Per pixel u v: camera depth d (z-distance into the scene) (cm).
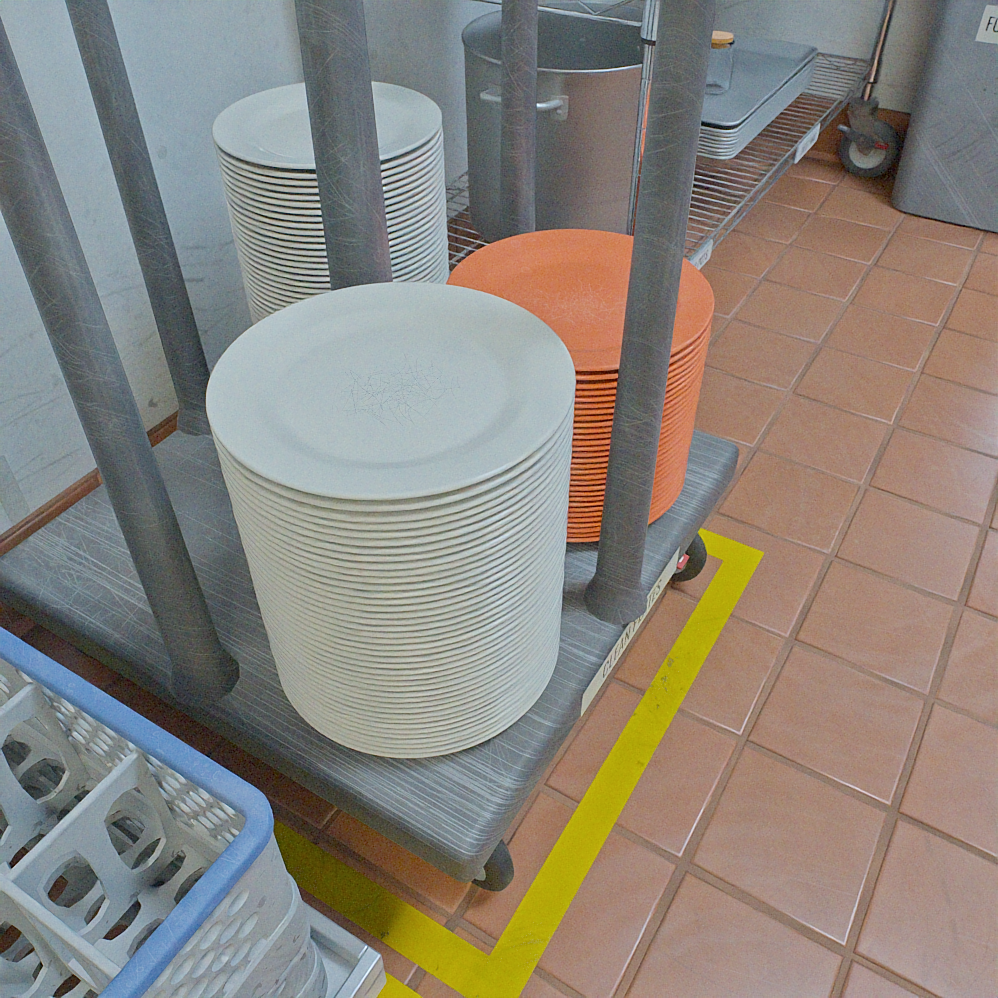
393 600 62.6
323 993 65.5
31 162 50.6
